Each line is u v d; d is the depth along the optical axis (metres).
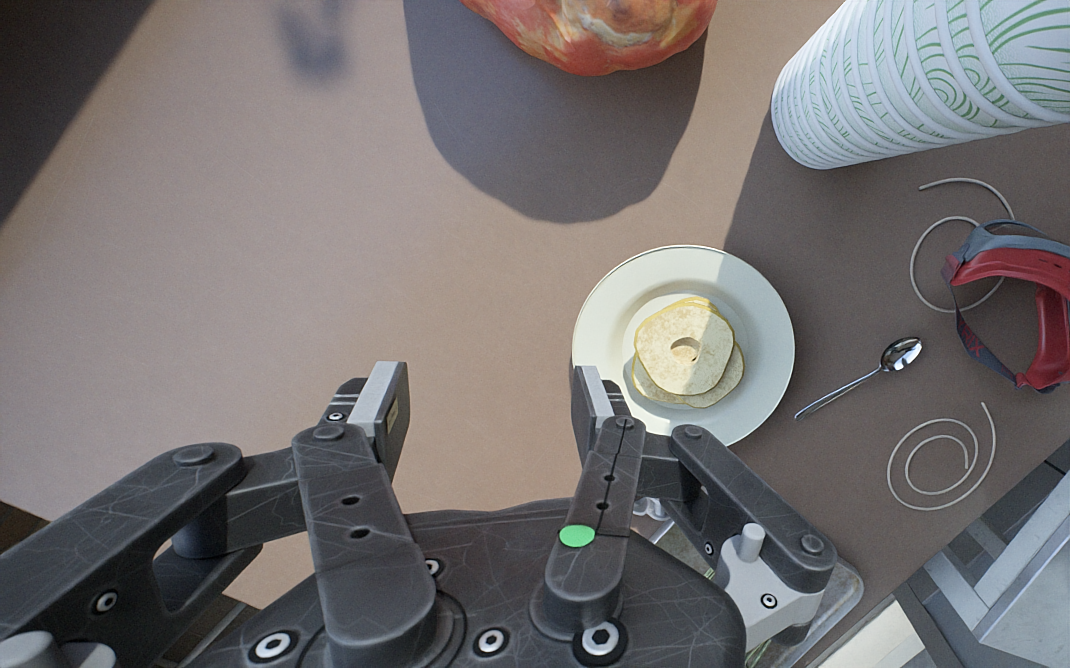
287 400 0.343
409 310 0.337
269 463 0.098
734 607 0.088
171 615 0.081
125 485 0.080
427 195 0.315
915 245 0.386
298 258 0.315
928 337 0.417
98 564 0.068
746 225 0.358
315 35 0.278
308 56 0.281
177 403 0.332
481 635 0.071
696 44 0.313
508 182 0.321
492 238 0.331
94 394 0.321
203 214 0.298
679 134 0.329
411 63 0.290
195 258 0.305
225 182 0.294
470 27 0.289
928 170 0.367
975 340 0.423
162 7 0.263
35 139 0.272
